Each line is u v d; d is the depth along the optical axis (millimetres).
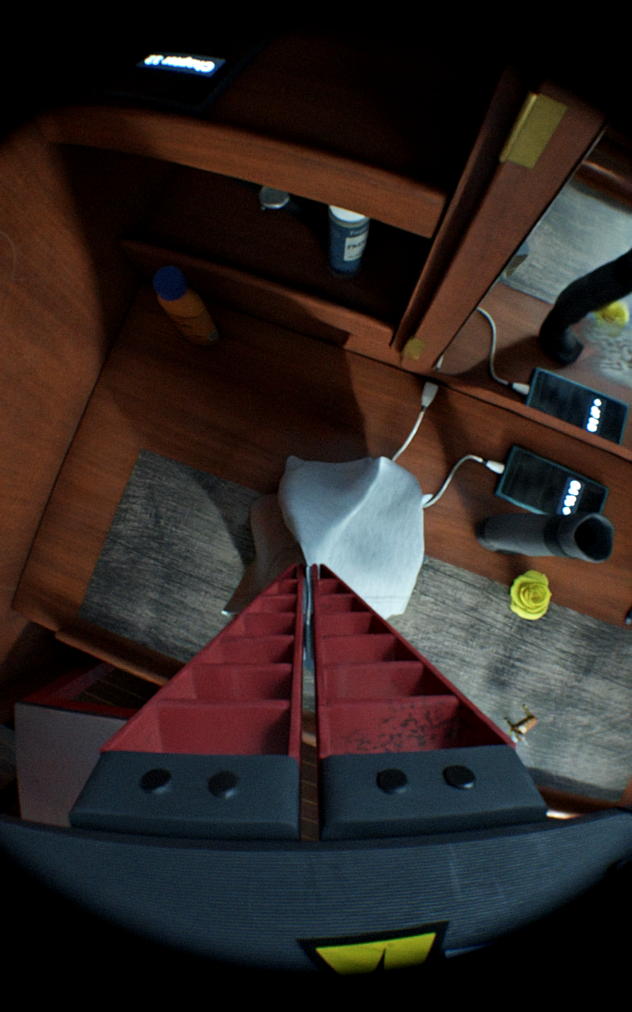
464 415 552
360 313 474
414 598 534
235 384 554
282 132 302
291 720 71
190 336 530
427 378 524
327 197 302
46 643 659
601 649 529
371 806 54
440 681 83
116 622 531
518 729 492
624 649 529
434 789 56
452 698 77
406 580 443
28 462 481
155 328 560
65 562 537
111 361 557
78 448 548
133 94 296
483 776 58
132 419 551
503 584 535
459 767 59
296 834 52
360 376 556
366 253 516
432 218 286
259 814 53
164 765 60
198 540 539
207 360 557
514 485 536
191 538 539
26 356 417
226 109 304
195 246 516
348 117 303
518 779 57
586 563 539
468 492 545
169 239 517
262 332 560
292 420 551
